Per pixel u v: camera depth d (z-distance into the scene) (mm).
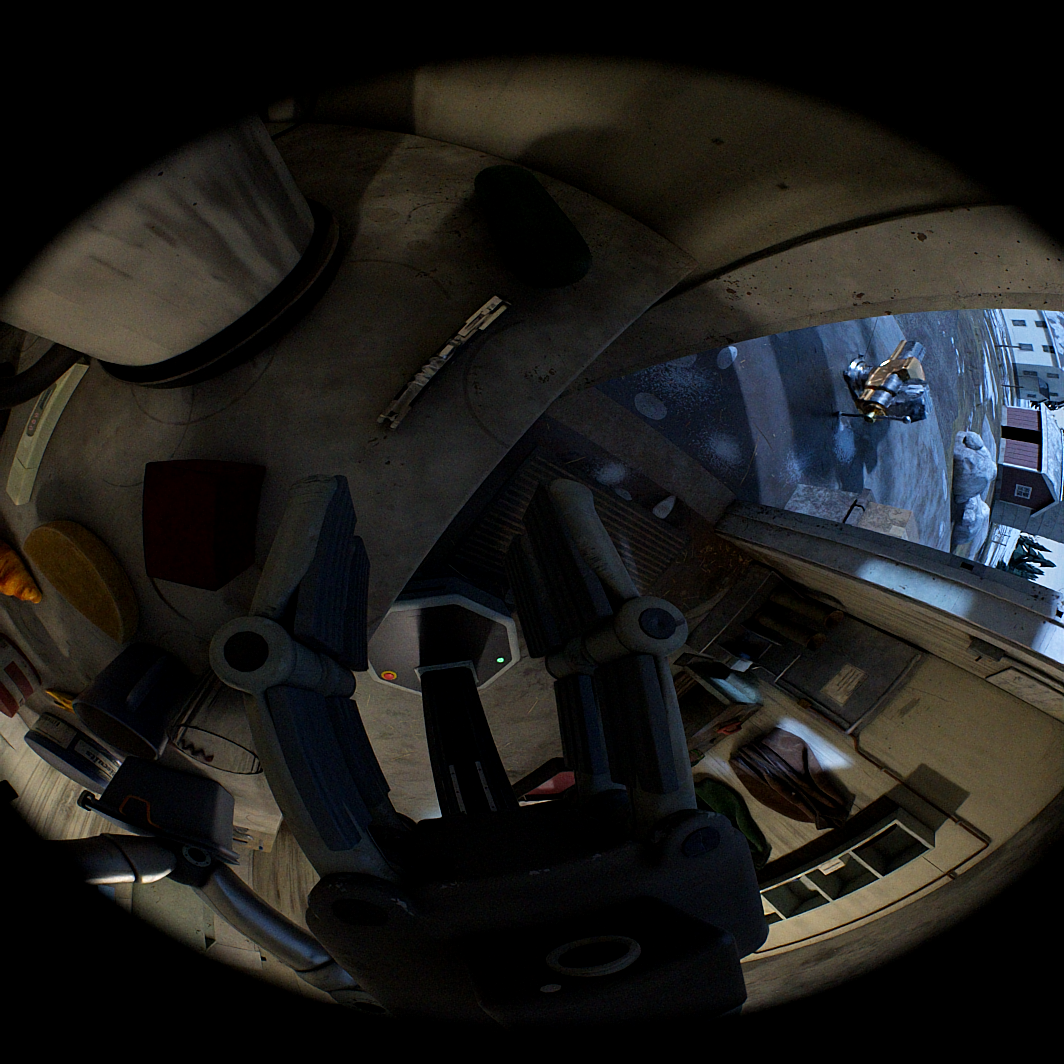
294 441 152
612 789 65
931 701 835
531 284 133
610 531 1284
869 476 1848
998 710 507
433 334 154
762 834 931
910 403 1042
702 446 1282
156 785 128
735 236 134
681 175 82
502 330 164
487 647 1010
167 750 168
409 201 96
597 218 137
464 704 808
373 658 900
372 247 111
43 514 73
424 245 121
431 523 198
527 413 190
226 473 111
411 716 1345
